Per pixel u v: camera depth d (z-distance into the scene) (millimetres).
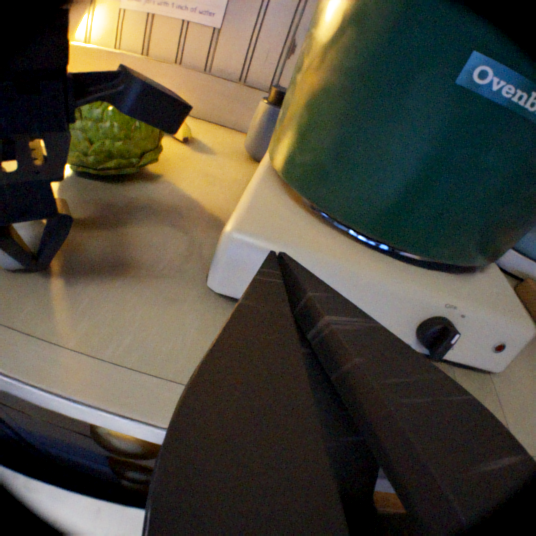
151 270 271
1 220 136
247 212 253
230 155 521
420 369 53
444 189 202
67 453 537
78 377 184
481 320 247
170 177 406
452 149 184
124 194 346
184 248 305
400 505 498
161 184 386
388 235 238
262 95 578
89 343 203
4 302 204
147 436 189
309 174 251
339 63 201
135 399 185
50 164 144
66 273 241
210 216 362
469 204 206
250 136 499
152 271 270
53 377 178
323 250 242
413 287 242
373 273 239
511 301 272
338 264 236
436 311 245
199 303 258
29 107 151
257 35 520
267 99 465
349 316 64
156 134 349
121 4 494
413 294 241
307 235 252
